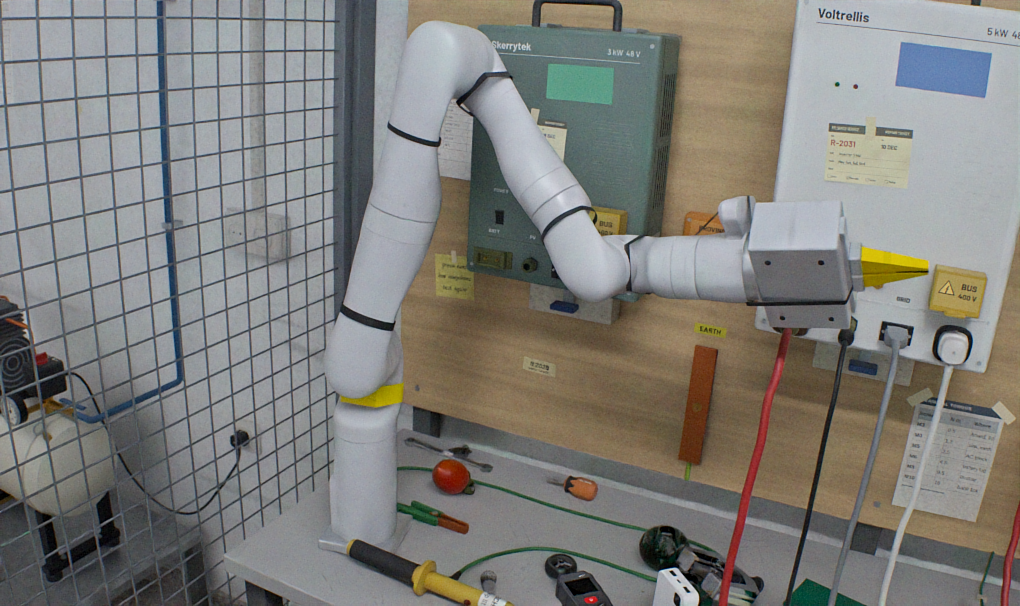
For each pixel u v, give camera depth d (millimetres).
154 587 2226
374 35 1436
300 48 1529
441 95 938
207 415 1936
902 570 1181
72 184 1954
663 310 1264
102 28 1765
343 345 1071
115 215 1035
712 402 1267
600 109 1076
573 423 1391
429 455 1483
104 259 1967
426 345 1486
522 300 1372
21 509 2029
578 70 1075
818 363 1133
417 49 935
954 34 848
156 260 1874
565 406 1389
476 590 1069
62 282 2079
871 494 1186
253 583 1141
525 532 1263
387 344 1071
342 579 1125
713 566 1126
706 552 1126
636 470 1446
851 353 1107
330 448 1773
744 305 1203
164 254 1856
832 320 822
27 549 1869
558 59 1083
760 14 1080
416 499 1339
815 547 1243
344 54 1393
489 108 985
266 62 1575
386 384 1162
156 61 1711
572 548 1227
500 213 1182
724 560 1129
